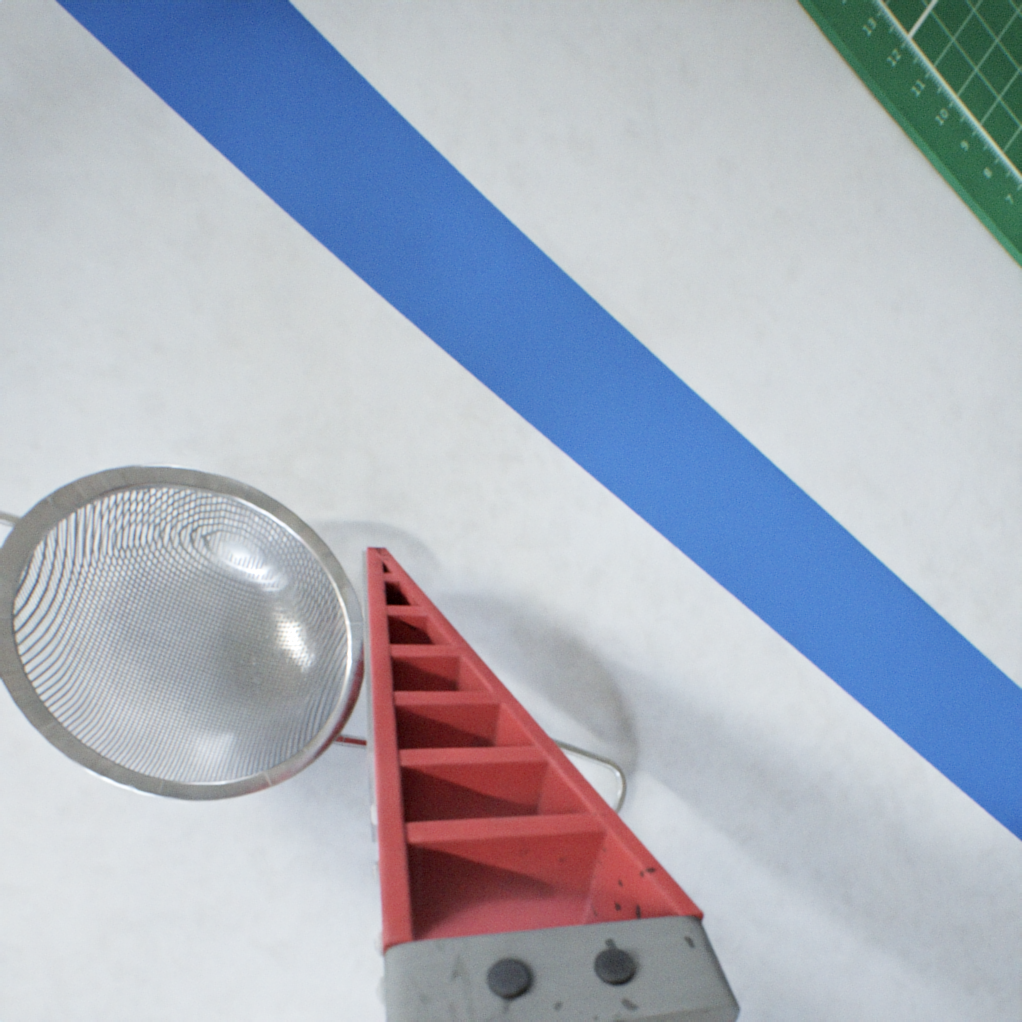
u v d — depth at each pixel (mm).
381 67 174
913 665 209
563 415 185
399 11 174
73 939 163
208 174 166
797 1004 203
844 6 196
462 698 111
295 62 169
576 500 186
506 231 180
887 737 208
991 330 212
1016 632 216
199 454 166
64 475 161
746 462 196
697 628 194
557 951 75
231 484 139
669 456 191
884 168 203
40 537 126
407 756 97
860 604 204
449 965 72
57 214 160
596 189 185
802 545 200
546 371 183
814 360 200
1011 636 216
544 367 183
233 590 168
